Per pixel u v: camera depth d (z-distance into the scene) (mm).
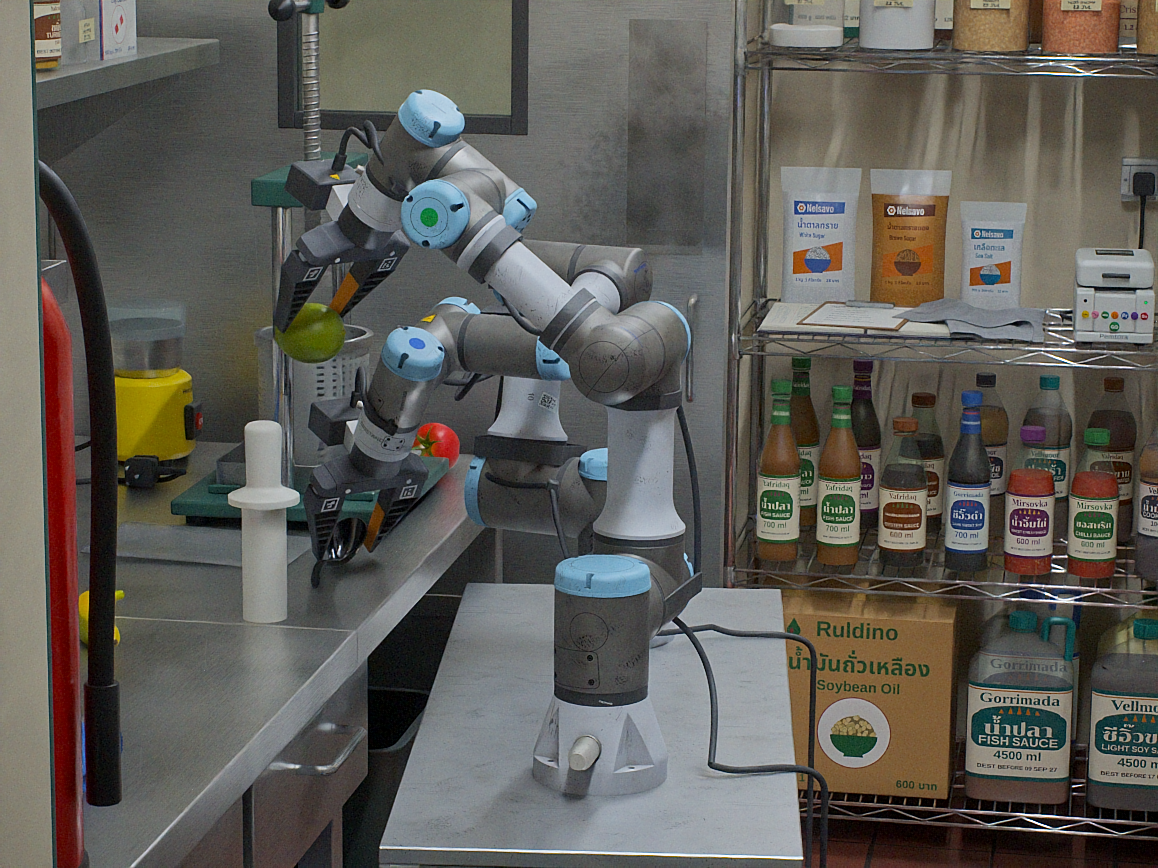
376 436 3092
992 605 5137
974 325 4708
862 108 5007
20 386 1491
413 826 2669
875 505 5021
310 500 3140
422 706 3718
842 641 4799
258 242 3912
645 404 2824
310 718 2789
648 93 3781
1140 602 4666
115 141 3919
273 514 2959
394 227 2931
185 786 2474
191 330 3953
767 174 5016
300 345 3015
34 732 1534
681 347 2848
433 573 3286
